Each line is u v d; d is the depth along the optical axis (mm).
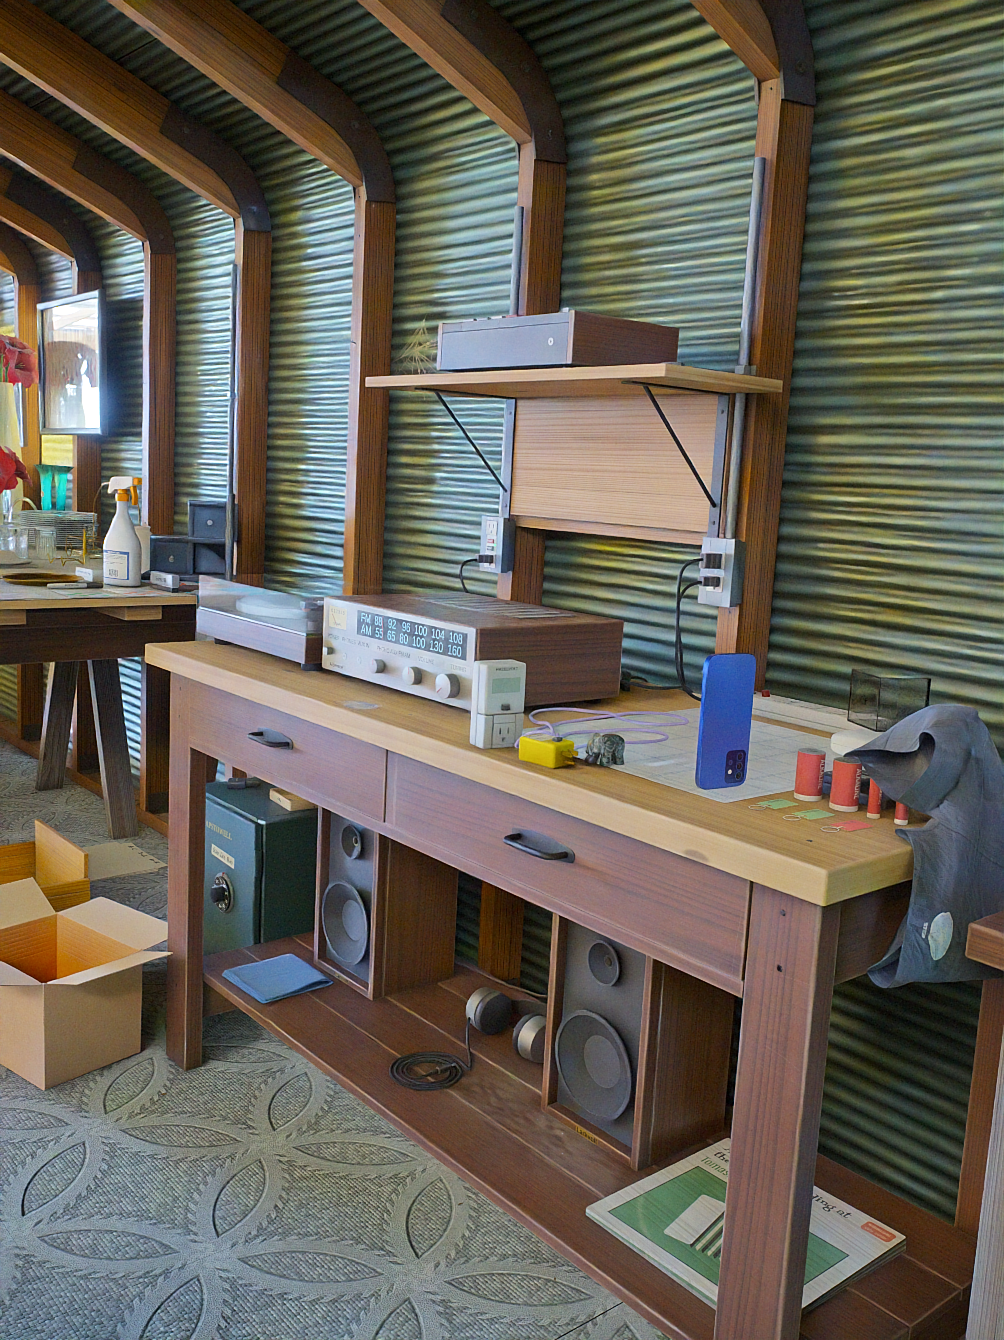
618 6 2187
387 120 2838
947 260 1878
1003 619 1838
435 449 2896
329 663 2119
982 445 1847
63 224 4219
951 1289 1602
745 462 2078
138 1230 1952
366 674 2033
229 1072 2470
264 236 3403
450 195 2797
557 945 1946
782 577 2151
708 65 2173
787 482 2129
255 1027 2673
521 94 2388
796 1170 1293
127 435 4257
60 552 3926
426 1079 2080
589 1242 1660
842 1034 2107
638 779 1516
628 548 2428
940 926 1299
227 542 3193
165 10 2532
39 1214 1979
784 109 1990
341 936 2476
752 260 2019
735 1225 1360
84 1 2837
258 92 2689
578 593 2545
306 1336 1735
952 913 1315
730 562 2062
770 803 1432
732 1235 1365
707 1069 1909
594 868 1500
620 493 2275
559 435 2393
